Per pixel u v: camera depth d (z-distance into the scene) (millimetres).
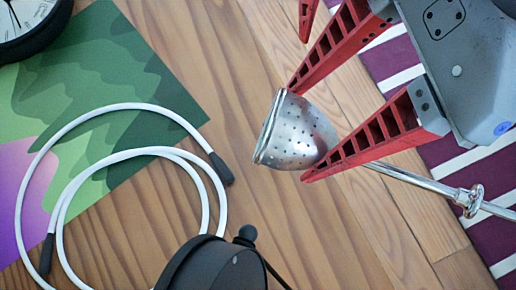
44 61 896
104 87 859
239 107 811
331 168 507
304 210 743
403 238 1581
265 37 1884
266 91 814
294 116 506
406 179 527
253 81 823
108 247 767
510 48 432
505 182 1582
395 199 1624
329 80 1791
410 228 1588
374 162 526
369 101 1744
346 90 1769
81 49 892
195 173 780
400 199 1622
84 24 909
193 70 845
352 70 1791
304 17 549
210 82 833
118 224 777
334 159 512
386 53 1780
